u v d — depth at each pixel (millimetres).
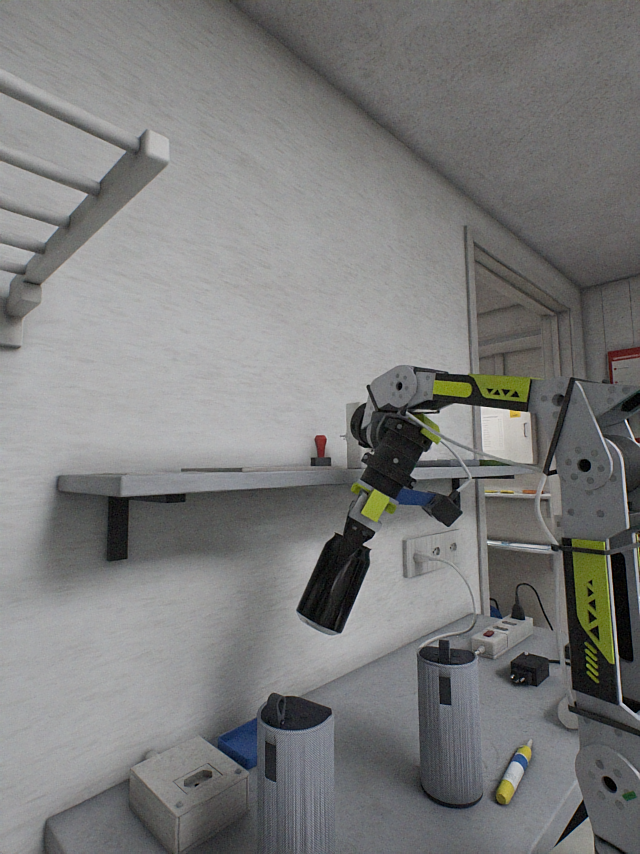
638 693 424
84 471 643
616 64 1042
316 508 951
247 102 901
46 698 591
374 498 543
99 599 644
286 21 930
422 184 1346
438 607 1241
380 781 639
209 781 575
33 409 605
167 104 777
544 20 936
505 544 3489
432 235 1365
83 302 658
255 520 841
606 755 391
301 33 956
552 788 621
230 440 816
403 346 1216
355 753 702
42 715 587
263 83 934
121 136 316
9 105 611
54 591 606
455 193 1488
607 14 925
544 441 3513
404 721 788
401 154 1278
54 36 657
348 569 595
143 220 731
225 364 820
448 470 942
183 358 763
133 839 545
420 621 1178
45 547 603
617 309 2274
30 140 626
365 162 1158
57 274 637
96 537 647
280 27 943
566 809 602
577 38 976
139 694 673
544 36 971
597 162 1381
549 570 3437
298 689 882
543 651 1072
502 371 3727
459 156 1346
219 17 868
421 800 602
